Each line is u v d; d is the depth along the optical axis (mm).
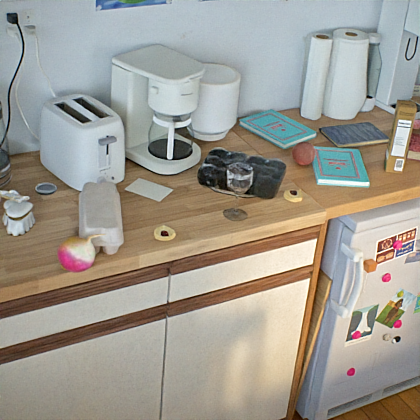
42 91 2316
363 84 2712
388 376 2782
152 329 2152
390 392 2906
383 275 2487
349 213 2295
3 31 2169
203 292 2177
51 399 2099
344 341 2557
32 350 1994
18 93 2283
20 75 2161
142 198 2209
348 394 2716
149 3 2341
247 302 2283
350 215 2338
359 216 2337
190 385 2339
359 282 2381
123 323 2104
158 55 2307
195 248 2056
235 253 2175
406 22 2662
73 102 2250
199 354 2292
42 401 2087
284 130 2596
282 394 2577
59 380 2080
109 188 2083
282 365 2503
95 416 2210
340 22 2720
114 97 2314
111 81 2301
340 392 2687
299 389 2654
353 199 2294
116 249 1960
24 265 1907
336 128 2652
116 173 2229
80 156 2146
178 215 2148
